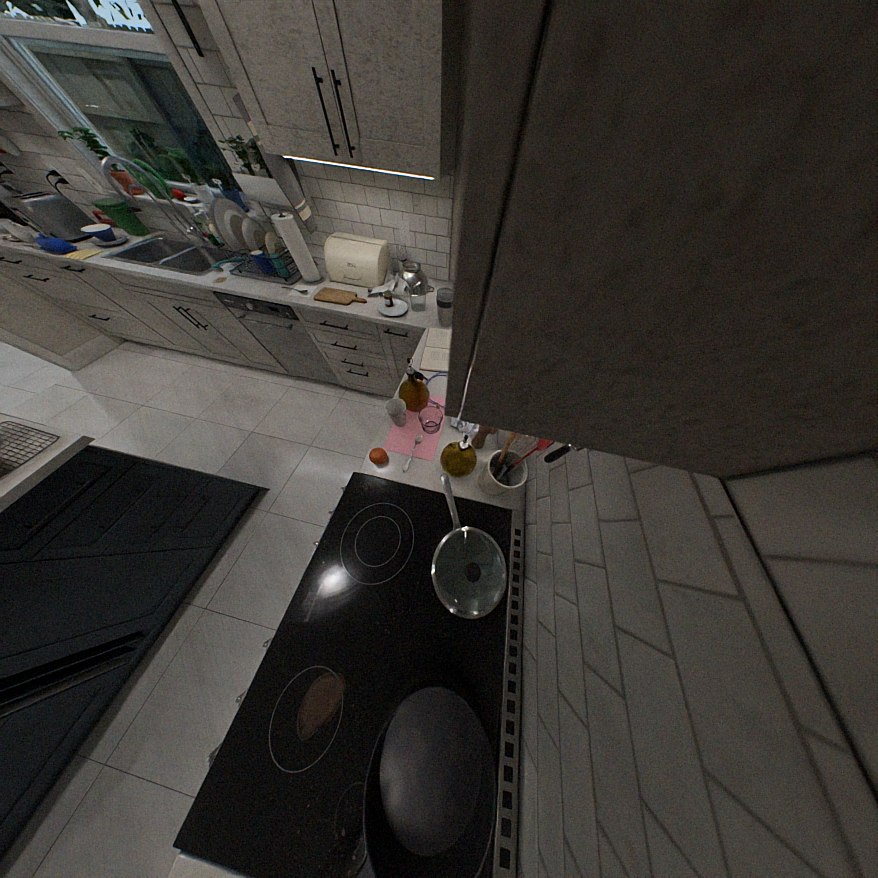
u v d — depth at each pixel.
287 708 0.407
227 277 1.219
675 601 0.211
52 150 1.217
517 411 0.177
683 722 0.184
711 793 0.159
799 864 0.121
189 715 0.939
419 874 0.318
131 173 1.233
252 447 1.627
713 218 0.064
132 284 1.337
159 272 1.200
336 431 1.748
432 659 0.456
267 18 0.595
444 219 1.101
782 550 0.153
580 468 0.414
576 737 0.285
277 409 1.824
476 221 0.078
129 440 1.590
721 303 0.081
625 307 0.090
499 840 0.342
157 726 0.918
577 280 0.086
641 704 0.219
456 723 0.408
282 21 0.594
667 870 0.173
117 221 1.349
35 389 1.767
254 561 1.252
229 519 1.231
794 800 0.127
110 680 0.878
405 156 0.761
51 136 1.160
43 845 0.762
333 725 0.400
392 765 0.377
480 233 0.081
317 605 0.490
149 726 0.916
